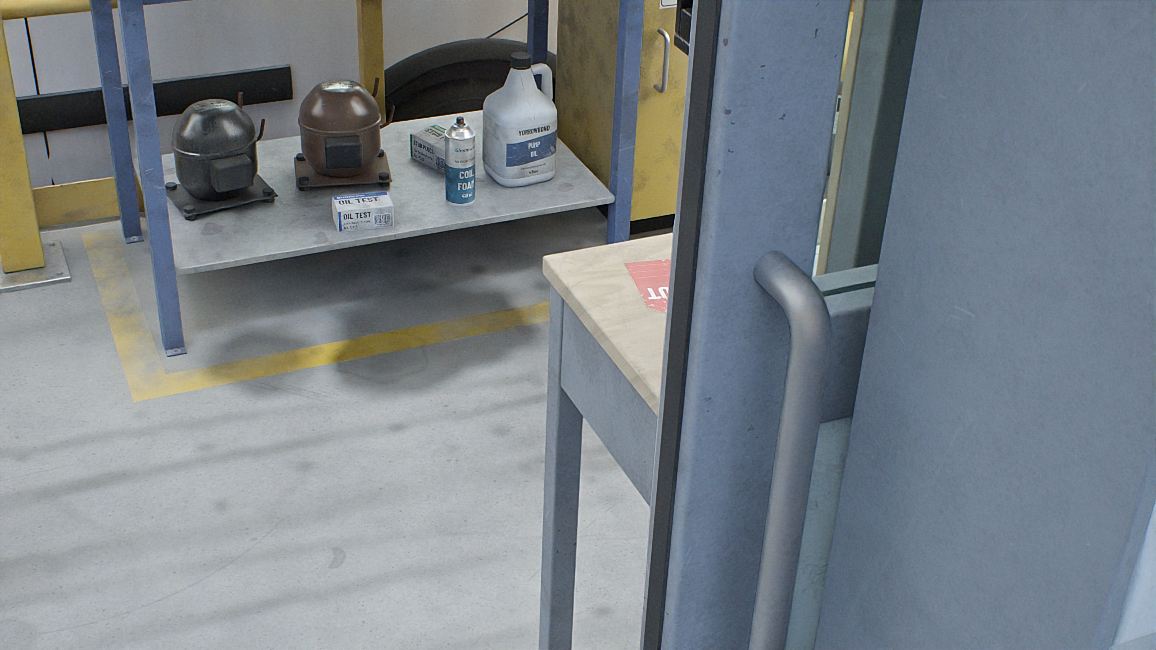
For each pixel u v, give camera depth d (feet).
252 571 8.249
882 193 3.213
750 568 3.102
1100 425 2.174
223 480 8.916
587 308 4.821
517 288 10.935
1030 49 2.163
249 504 8.736
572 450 5.399
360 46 11.637
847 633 2.989
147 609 7.966
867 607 2.896
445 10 12.815
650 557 3.139
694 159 2.587
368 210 10.266
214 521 8.595
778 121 2.532
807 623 3.308
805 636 3.329
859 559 2.890
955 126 2.359
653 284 4.955
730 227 2.609
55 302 10.536
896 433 2.685
